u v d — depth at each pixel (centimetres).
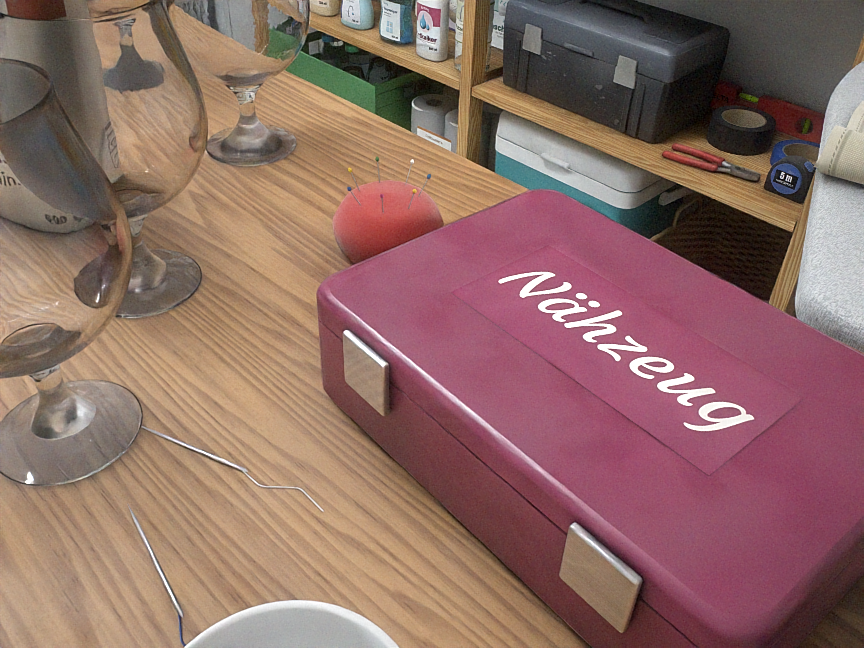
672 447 28.3
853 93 69.4
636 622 25.9
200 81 67.6
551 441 28.4
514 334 32.9
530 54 166.3
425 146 59.4
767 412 29.7
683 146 152.0
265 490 34.3
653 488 26.9
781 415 29.6
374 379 32.6
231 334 42.2
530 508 28.2
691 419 29.4
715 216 179.4
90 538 32.2
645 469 27.5
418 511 33.6
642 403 29.9
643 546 25.1
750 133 149.7
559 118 163.2
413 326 33.2
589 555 25.7
